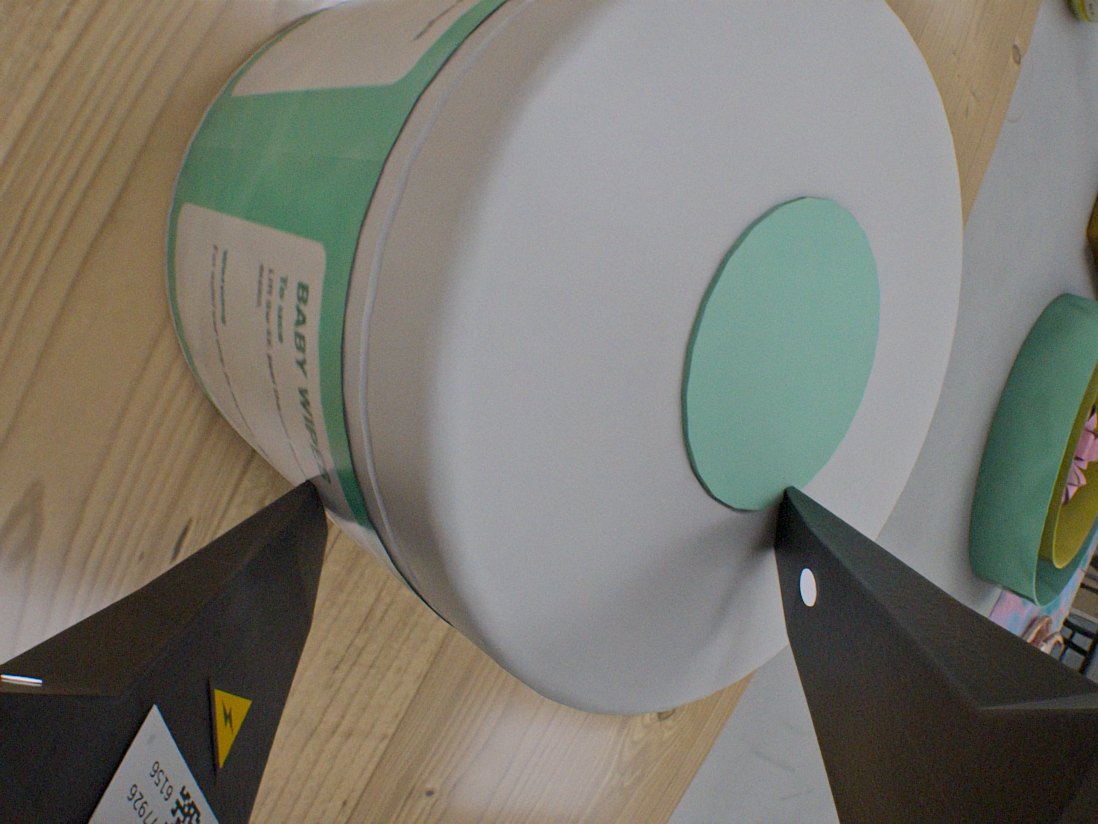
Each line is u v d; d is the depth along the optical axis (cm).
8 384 14.8
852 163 11.2
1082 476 50.9
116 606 8.7
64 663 7.5
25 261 14.3
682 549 11.3
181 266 14.6
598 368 9.3
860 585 9.5
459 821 27.0
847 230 11.4
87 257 15.1
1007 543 47.0
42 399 15.3
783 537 12.2
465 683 25.1
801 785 45.2
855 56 10.6
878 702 9.0
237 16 15.4
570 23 8.0
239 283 12.1
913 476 41.2
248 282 11.8
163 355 16.8
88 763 6.6
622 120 8.5
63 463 16.0
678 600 11.6
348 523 11.8
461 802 26.8
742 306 10.4
